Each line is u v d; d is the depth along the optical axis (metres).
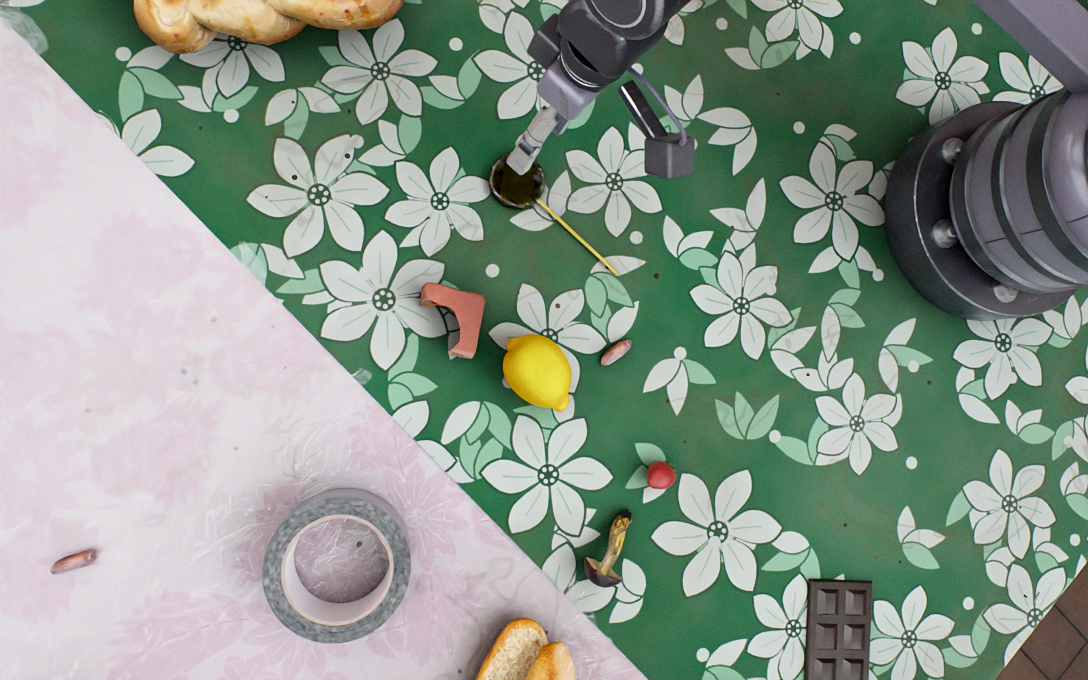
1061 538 0.760
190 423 0.619
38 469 0.596
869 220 0.745
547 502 0.667
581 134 0.696
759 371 0.712
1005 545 0.747
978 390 0.754
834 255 0.735
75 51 0.620
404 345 0.653
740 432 0.704
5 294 0.600
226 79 0.641
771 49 0.738
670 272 0.702
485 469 0.659
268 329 0.635
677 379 0.696
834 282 0.733
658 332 0.695
